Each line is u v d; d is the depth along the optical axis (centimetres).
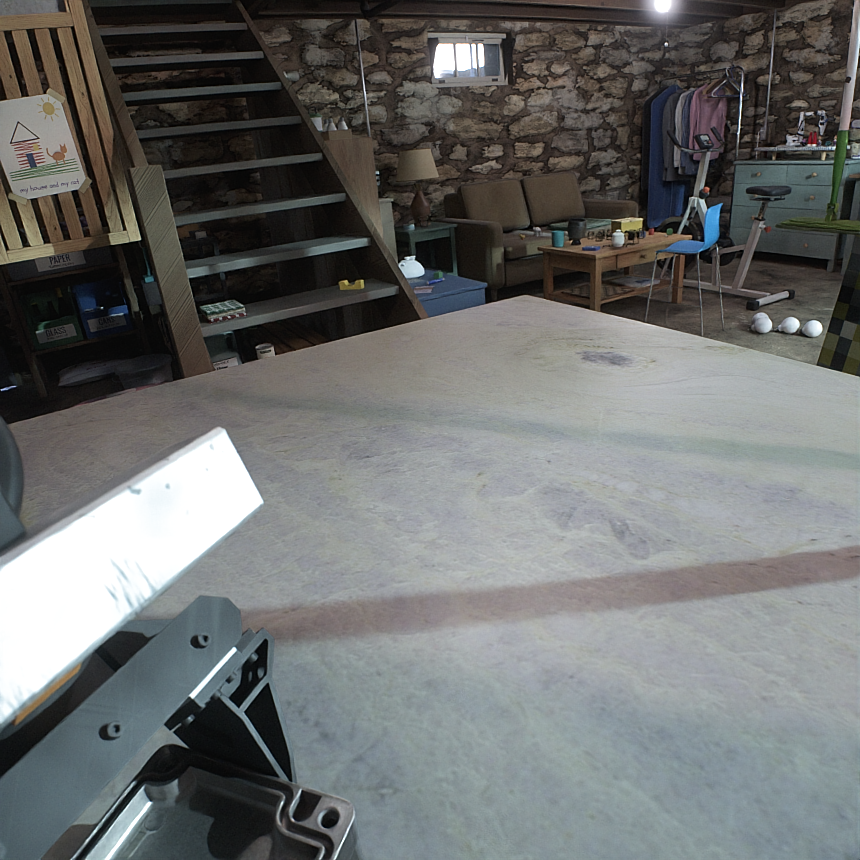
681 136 528.5
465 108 475.0
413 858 22.5
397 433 57.8
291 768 21.7
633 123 565.6
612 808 23.5
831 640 30.0
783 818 22.3
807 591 33.4
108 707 16.0
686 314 383.9
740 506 41.6
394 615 35.1
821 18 447.4
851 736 25.0
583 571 37.1
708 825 22.4
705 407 56.7
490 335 84.1
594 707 28.0
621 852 21.9
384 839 23.3
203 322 233.4
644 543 39.0
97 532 11.9
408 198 475.8
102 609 11.6
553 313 91.7
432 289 298.7
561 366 70.3
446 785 25.2
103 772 15.0
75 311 362.0
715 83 492.8
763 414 54.3
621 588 35.3
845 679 27.7
